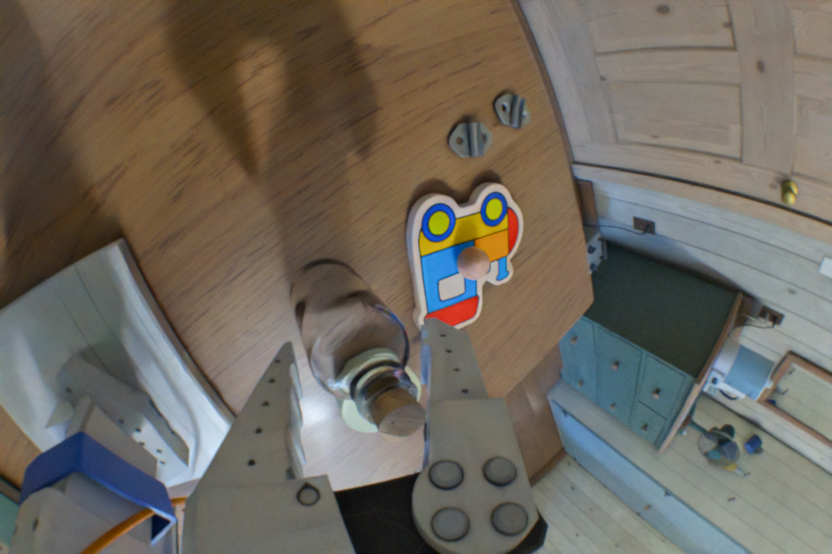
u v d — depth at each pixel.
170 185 0.117
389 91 0.149
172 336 0.131
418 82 0.154
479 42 0.160
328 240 0.161
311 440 0.199
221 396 0.159
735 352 0.723
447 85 0.161
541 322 0.273
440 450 0.053
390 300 0.190
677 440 1.190
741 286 0.808
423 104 0.159
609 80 0.872
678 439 1.190
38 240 0.087
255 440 0.063
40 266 0.090
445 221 0.180
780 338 0.679
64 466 0.051
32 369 0.086
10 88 0.055
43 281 0.092
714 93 0.567
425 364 0.107
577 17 0.785
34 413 0.088
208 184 0.125
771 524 0.473
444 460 0.050
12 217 0.075
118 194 0.105
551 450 2.467
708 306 0.879
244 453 0.058
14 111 0.061
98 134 0.092
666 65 0.649
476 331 0.234
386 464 0.245
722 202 0.734
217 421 0.149
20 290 0.085
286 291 0.159
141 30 0.085
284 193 0.143
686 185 0.843
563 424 1.962
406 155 0.165
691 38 0.520
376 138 0.155
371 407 0.088
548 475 2.461
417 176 0.172
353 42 0.132
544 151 0.209
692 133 0.719
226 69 0.112
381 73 0.144
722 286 0.903
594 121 1.057
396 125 0.157
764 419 0.844
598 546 1.688
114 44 0.081
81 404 0.083
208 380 0.152
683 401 0.858
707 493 0.868
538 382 1.798
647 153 0.933
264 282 0.152
